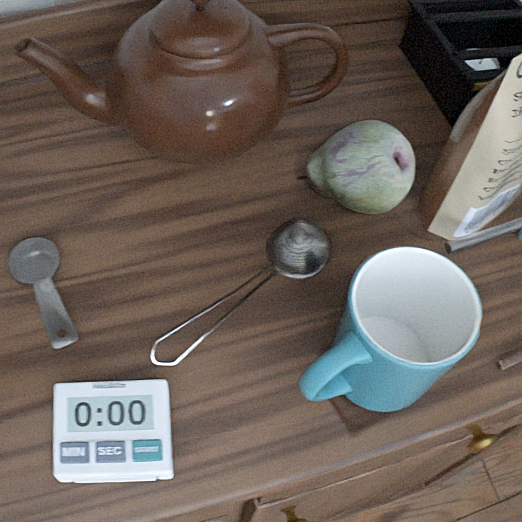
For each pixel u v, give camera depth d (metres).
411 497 1.252
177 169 0.532
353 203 0.482
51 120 0.551
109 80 0.486
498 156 0.426
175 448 0.413
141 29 0.467
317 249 0.455
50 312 0.440
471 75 0.529
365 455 0.421
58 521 0.380
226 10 0.449
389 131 0.480
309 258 0.454
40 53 0.447
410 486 1.027
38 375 0.430
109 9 0.542
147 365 0.442
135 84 0.455
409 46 0.616
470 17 0.576
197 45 0.437
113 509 0.388
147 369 0.440
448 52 0.543
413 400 0.421
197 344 0.446
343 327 0.390
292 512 0.653
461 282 0.389
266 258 0.494
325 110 0.580
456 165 0.457
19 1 0.532
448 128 0.583
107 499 0.391
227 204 0.517
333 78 0.528
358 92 0.597
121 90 0.467
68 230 0.493
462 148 0.444
